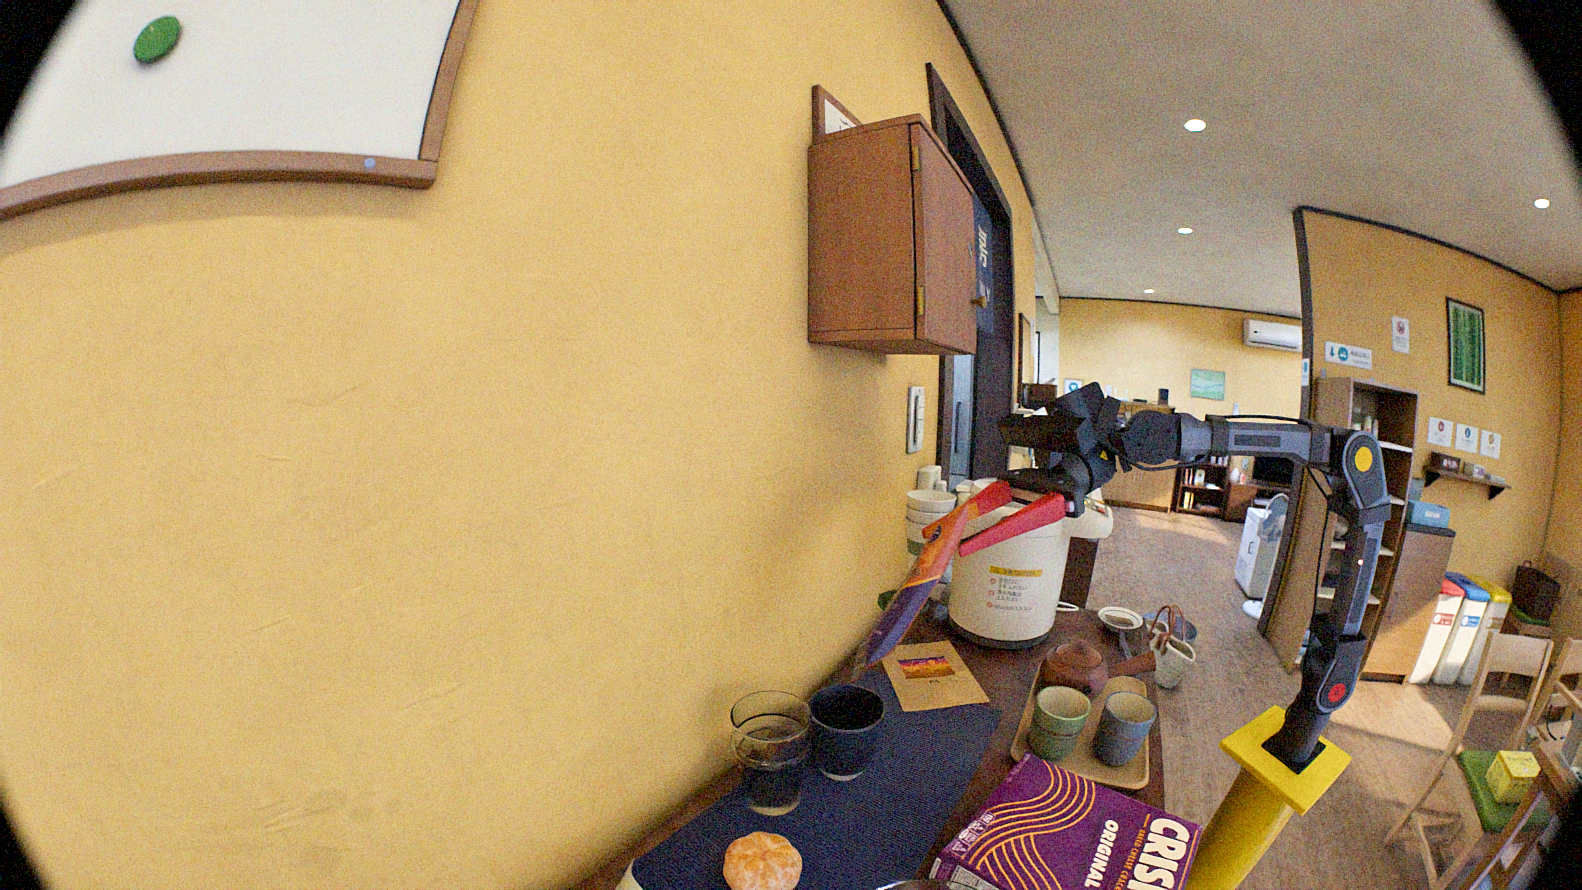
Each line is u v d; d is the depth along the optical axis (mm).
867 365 677
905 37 723
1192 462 412
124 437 71
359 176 152
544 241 268
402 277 197
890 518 817
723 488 451
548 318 282
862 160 458
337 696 177
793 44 441
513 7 190
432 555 234
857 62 570
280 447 153
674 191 350
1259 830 308
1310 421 318
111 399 62
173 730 80
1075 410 473
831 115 506
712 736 474
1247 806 338
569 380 304
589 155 279
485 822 253
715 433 433
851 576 712
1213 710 1382
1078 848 270
